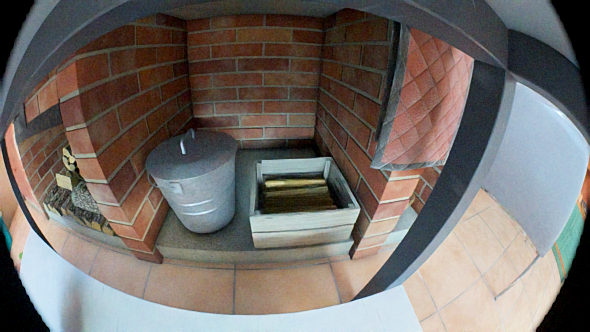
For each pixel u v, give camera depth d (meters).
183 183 0.409
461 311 0.302
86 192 0.450
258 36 0.776
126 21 0.070
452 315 0.306
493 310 0.211
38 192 0.296
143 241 0.422
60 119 0.196
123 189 0.369
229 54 0.800
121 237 0.407
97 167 0.281
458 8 0.059
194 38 0.727
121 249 0.482
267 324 0.234
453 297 0.368
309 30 0.792
